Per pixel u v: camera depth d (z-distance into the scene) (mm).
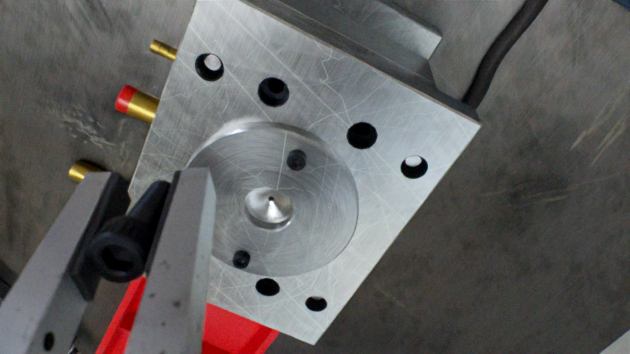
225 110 262
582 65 404
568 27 389
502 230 494
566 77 410
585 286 522
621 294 524
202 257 111
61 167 496
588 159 446
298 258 300
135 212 120
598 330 553
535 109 426
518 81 415
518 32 383
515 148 446
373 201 284
